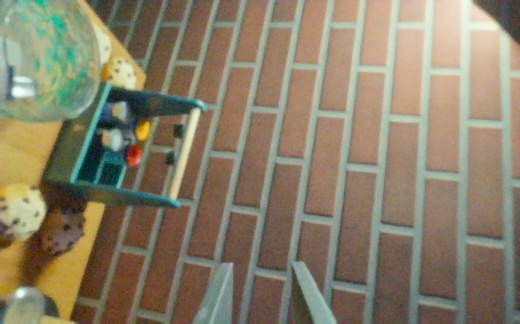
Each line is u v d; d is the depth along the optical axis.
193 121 0.715
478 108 0.742
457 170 0.710
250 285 0.716
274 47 0.888
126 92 0.724
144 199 0.661
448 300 0.642
